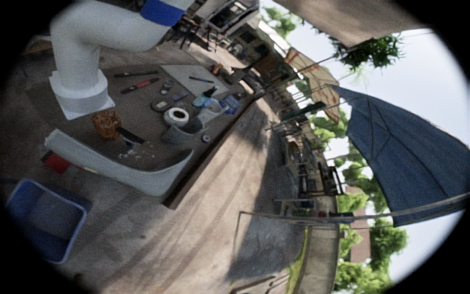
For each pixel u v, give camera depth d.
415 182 0.889
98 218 0.393
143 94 0.303
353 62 1.903
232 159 1.625
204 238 0.819
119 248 0.351
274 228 1.604
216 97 0.606
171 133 0.265
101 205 0.456
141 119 0.278
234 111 0.653
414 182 0.911
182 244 0.661
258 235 1.285
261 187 1.840
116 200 0.547
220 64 0.661
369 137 2.644
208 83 0.596
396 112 0.946
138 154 0.243
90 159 0.126
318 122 17.683
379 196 6.707
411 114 0.656
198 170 0.299
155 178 0.210
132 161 0.227
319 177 4.316
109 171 0.150
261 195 1.747
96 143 0.177
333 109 5.324
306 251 2.042
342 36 0.747
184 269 0.494
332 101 5.077
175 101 0.376
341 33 0.698
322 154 5.214
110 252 0.289
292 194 2.715
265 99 4.877
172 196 0.239
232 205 1.260
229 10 2.116
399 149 1.474
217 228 0.970
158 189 0.207
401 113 0.846
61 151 0.091
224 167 1.452
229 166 1.523
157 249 0.513
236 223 1.161
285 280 0.969
